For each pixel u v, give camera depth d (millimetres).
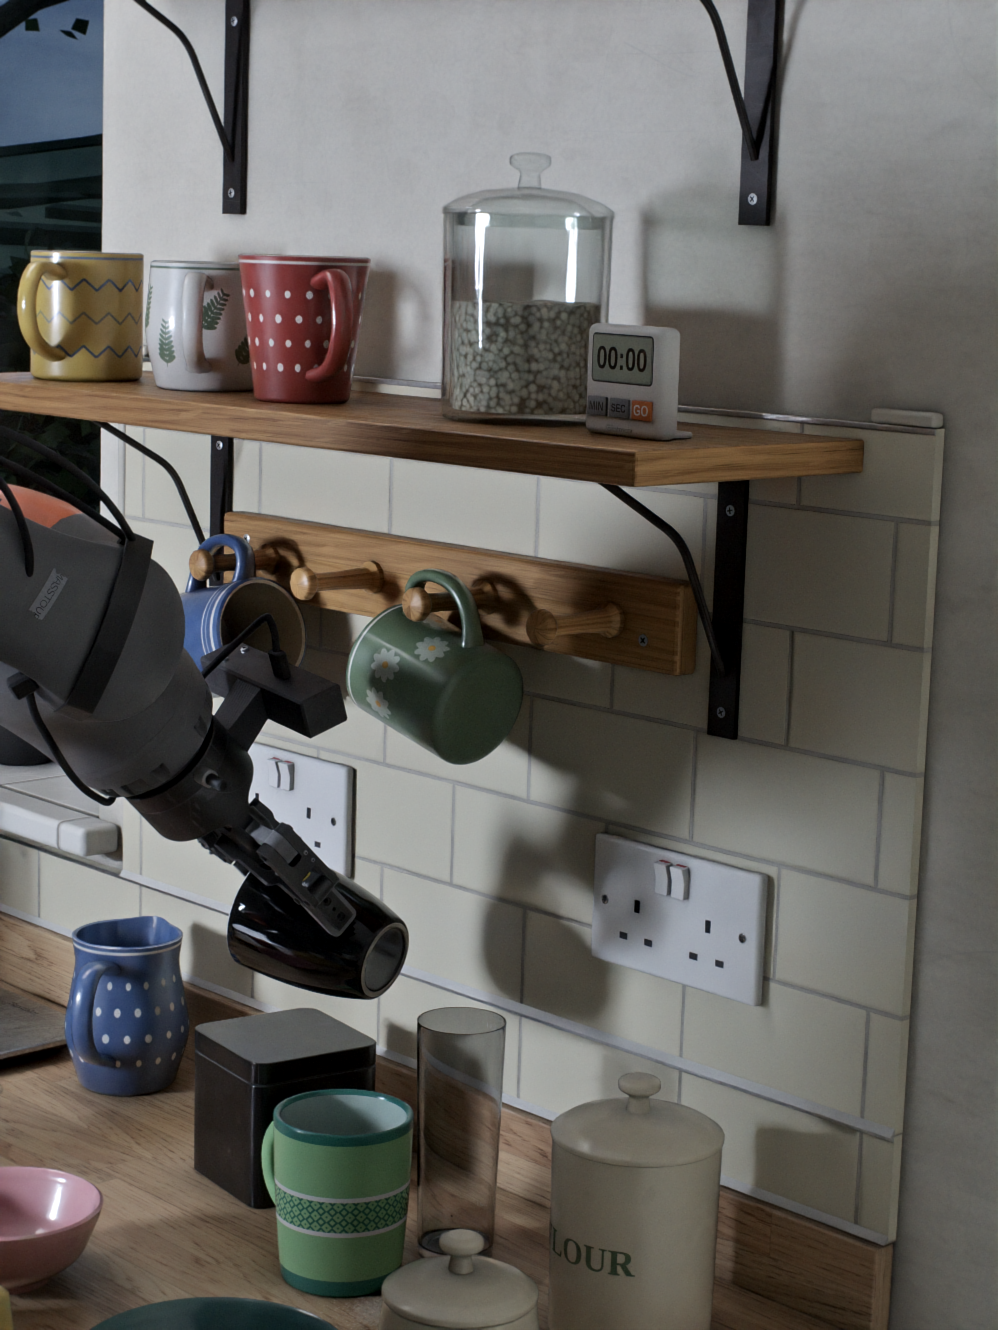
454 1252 1419
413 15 1753
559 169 1665
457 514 1754
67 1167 1784
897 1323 1546
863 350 1498
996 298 1426
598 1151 1482
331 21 1816
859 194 1489
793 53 1515
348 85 1809
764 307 1550
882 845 1510
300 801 1894
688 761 1618
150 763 1494
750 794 1582
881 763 1505
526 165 1687
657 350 1412
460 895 1788
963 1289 1507
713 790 1605
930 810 1493
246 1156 1718
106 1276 1599
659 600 1595
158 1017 1924
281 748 1920
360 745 1852
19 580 1360
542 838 1722
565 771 1700
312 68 1836
